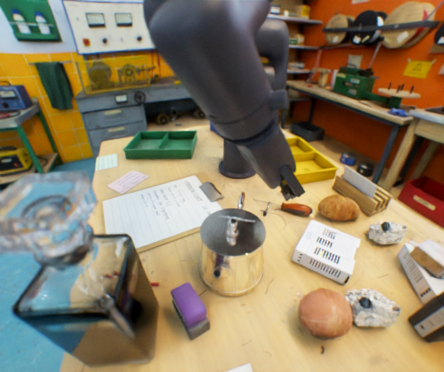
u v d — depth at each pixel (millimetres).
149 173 678
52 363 868
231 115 201
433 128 1217
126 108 1877
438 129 1195
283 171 276
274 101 210
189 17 128
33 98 2010
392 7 1721
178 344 284
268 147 238
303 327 302
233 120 207
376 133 2133
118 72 1839
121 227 474
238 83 174
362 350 272
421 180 1607
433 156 1672
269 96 209
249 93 187
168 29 134
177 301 274
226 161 656
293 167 286
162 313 322
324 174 634
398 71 1786
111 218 497
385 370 254
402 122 1374
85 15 1728
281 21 472
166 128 2204
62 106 2079
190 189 600
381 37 1638
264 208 542
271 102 212
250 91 186
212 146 843
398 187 1746
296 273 385
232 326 307
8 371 854
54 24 1806
